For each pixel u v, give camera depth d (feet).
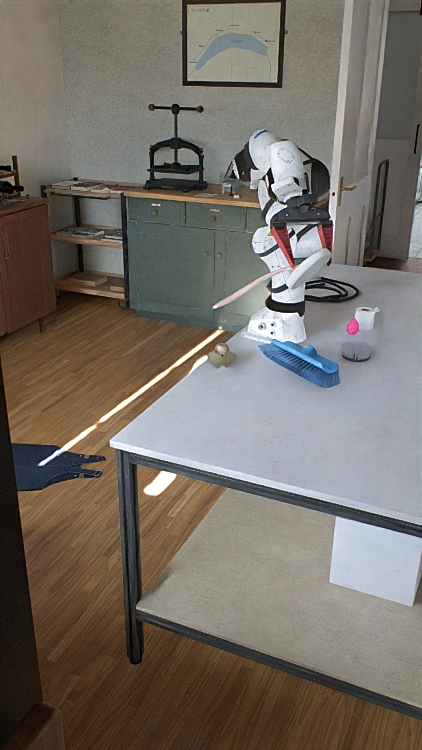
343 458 5.592
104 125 16.299
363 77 12.229
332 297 9.186
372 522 5.100
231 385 6.825
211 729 6.202
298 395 6.631
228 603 6.557
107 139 16.403
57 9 15.668
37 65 15.383
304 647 6.072
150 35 15.060
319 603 6.563
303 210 6.290
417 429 6.035
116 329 15.288
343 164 11.959
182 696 6.521
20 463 10.197
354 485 5.239
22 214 13.357
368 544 6.469
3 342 14.560
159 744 6.064
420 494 5.136
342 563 6.673
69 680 6.681
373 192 20.294
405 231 20.300
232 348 7.693
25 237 13.543
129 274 15.512
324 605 6.539
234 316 14.833
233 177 14.947
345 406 6.427
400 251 20.572
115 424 11.338
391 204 20.215
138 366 13.467
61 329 15.271
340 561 6.674
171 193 14.549
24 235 13.505
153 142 15.959
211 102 15.065
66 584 7.896
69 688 6.597
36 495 9.493
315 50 13.825
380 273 10.405
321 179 6.634
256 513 7.853
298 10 13.678
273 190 6.238
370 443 5.812
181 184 14.906
